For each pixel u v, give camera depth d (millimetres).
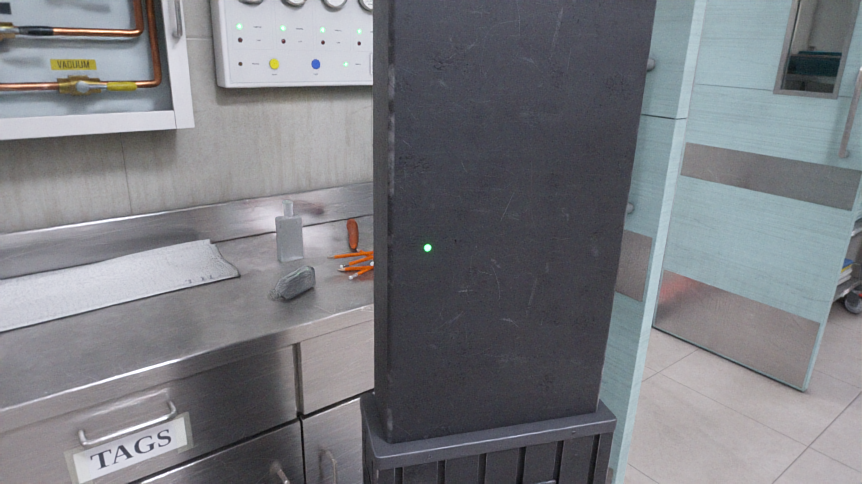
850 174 2056
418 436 567
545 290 551
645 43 495
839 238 2122
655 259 1224
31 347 855
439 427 570
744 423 2124
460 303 530
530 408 594
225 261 1200
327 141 1448
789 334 2324
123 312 975
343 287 1107
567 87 489
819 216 2162
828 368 2520
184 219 1262
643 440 2014
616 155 524
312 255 1264
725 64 2333
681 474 1856
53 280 1021
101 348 861
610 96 503
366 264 1224
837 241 2129
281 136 1368
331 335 1021
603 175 527
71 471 801
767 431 2082
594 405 617
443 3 439
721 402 2249
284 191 1413
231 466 961
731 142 2371
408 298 514
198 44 1197
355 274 1149
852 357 2619
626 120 515
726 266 2483
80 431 791
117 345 871
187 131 1231
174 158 1230
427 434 569
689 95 1127
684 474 1857
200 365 866
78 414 786
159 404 856
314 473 1081
